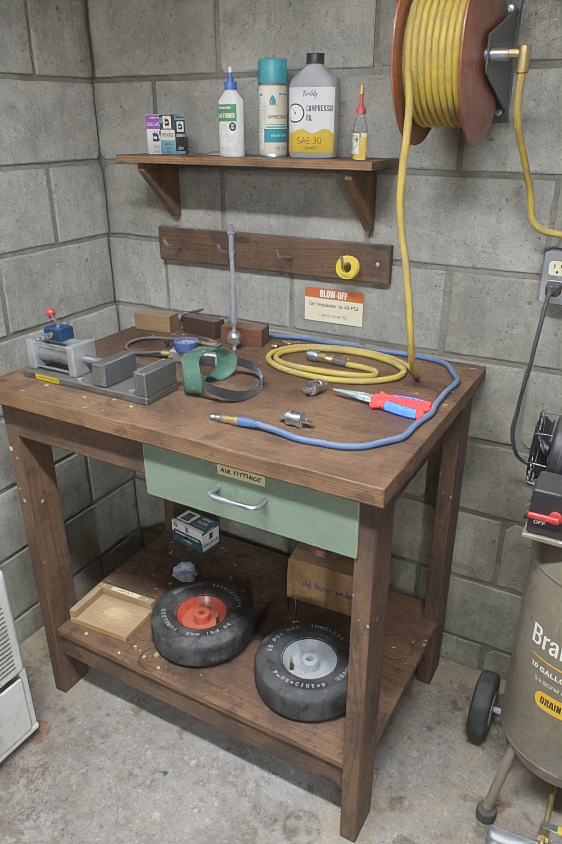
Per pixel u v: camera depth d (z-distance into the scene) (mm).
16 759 1622
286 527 1185
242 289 1806
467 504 1708
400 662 1618
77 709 1761
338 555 1769
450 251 1497
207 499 1257
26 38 1591
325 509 1127
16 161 1637
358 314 1661
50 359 1459
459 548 1768
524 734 1366
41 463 1565
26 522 1596
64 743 1664
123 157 1642
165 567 1964
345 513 1109
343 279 1650
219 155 1584
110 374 1365
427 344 1605
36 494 1570
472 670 1884
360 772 1342
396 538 1856
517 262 1436
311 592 1797
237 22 1543
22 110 1622
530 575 1295
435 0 1095
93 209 1889
